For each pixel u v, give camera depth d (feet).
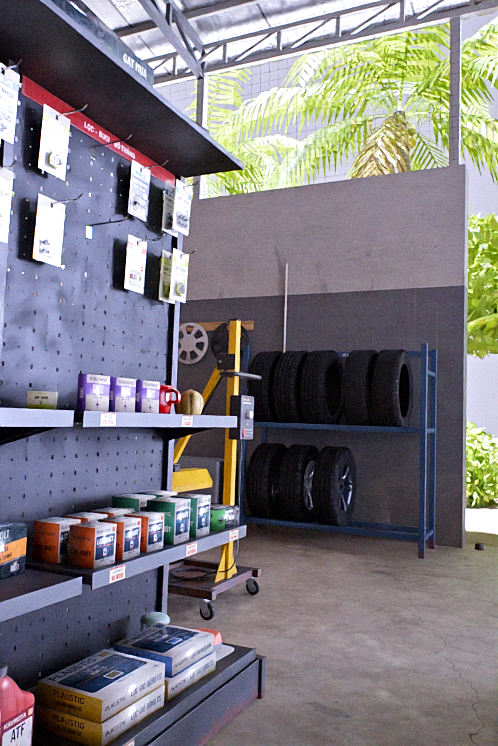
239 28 20.335
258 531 17.423
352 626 9.642
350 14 18.763
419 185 17.296
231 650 6.998
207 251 19.980
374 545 16.015
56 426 4.736
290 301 18.639
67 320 6.272
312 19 19.205
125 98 6.138
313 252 18.455
